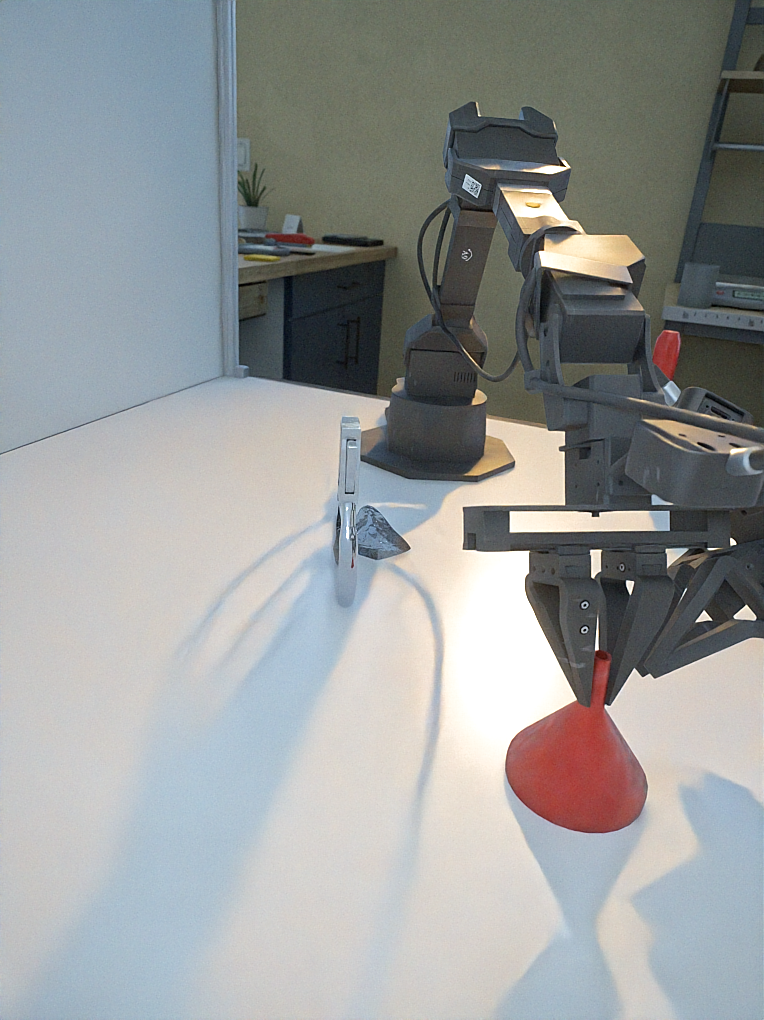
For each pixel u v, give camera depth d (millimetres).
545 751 424
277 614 591
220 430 1005
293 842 389
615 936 352
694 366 2564
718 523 415
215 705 485
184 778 425
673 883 382
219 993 315
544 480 914
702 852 402
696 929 359
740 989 332
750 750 481
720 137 2301
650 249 2482
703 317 1805
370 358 2851
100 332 981
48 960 323
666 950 347
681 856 398
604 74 2350
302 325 2241
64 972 318
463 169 604
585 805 407
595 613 391
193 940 336
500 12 2390
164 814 400
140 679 504
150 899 353
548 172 595
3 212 805
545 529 779
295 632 569
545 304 438
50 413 929
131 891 356
